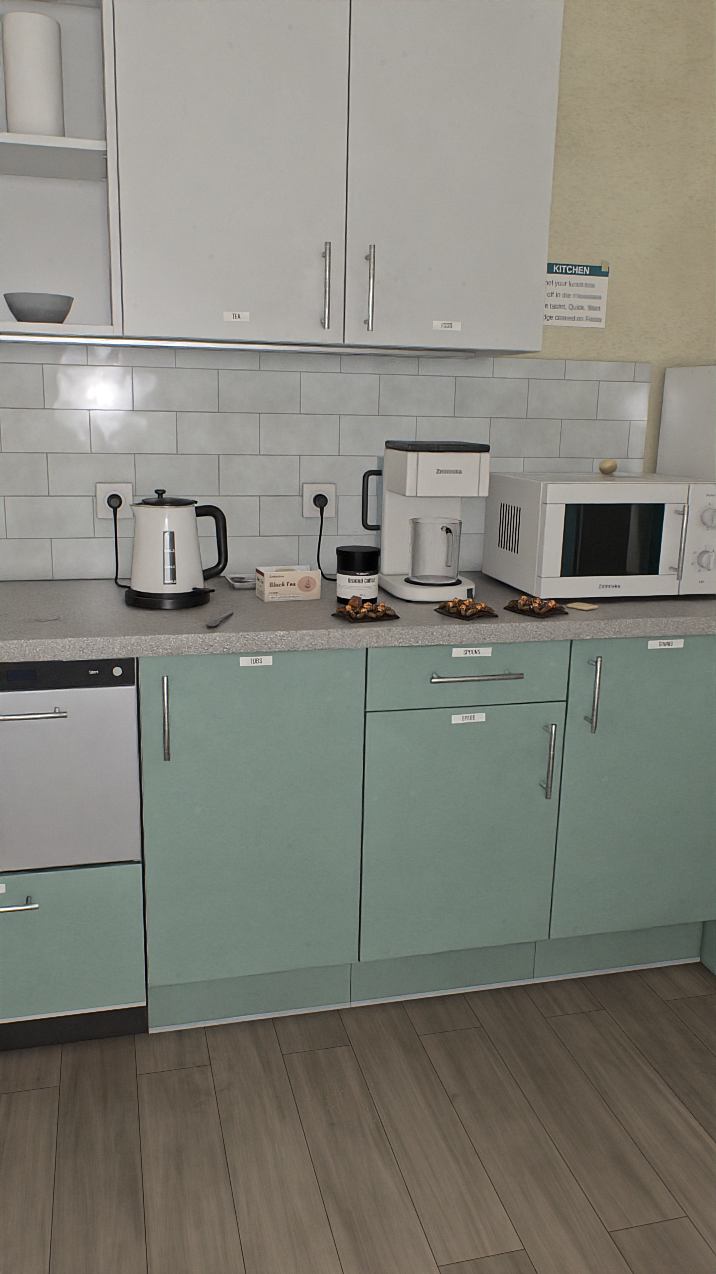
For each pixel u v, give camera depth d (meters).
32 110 1.895
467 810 2.107
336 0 1.907
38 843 1.888
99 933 1.963
